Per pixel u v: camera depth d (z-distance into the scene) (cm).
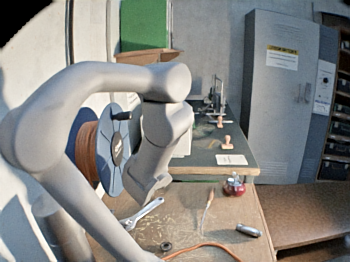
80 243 40.4
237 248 65.8
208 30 181.9
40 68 35.0
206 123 161.5
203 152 122.4
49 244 36.8
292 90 178.3
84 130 53.3
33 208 33.5
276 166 230.7
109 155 56.2
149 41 79.9
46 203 34.6
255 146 217.3
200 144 130.8
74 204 23.8
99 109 78.4
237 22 174.0
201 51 198.2
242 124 234.7
